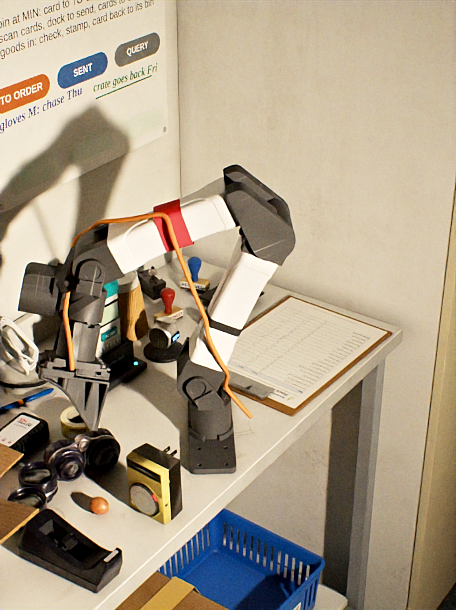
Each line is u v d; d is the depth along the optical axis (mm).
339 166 1940
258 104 1987
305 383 1819
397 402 2088
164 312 1992
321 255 2047
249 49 1949
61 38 1761
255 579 2344
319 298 2094
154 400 1782
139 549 1478
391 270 1968
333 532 2343
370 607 2373
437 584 2383
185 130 2115
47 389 1794
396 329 1976
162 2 1946
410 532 2210
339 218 1987
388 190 1901
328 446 2244
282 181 2029
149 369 1861
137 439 1691
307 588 2200
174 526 1518
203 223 1493
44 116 1781
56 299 1540
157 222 1489
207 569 2370
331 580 2410
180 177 2176
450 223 1857
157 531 1509
